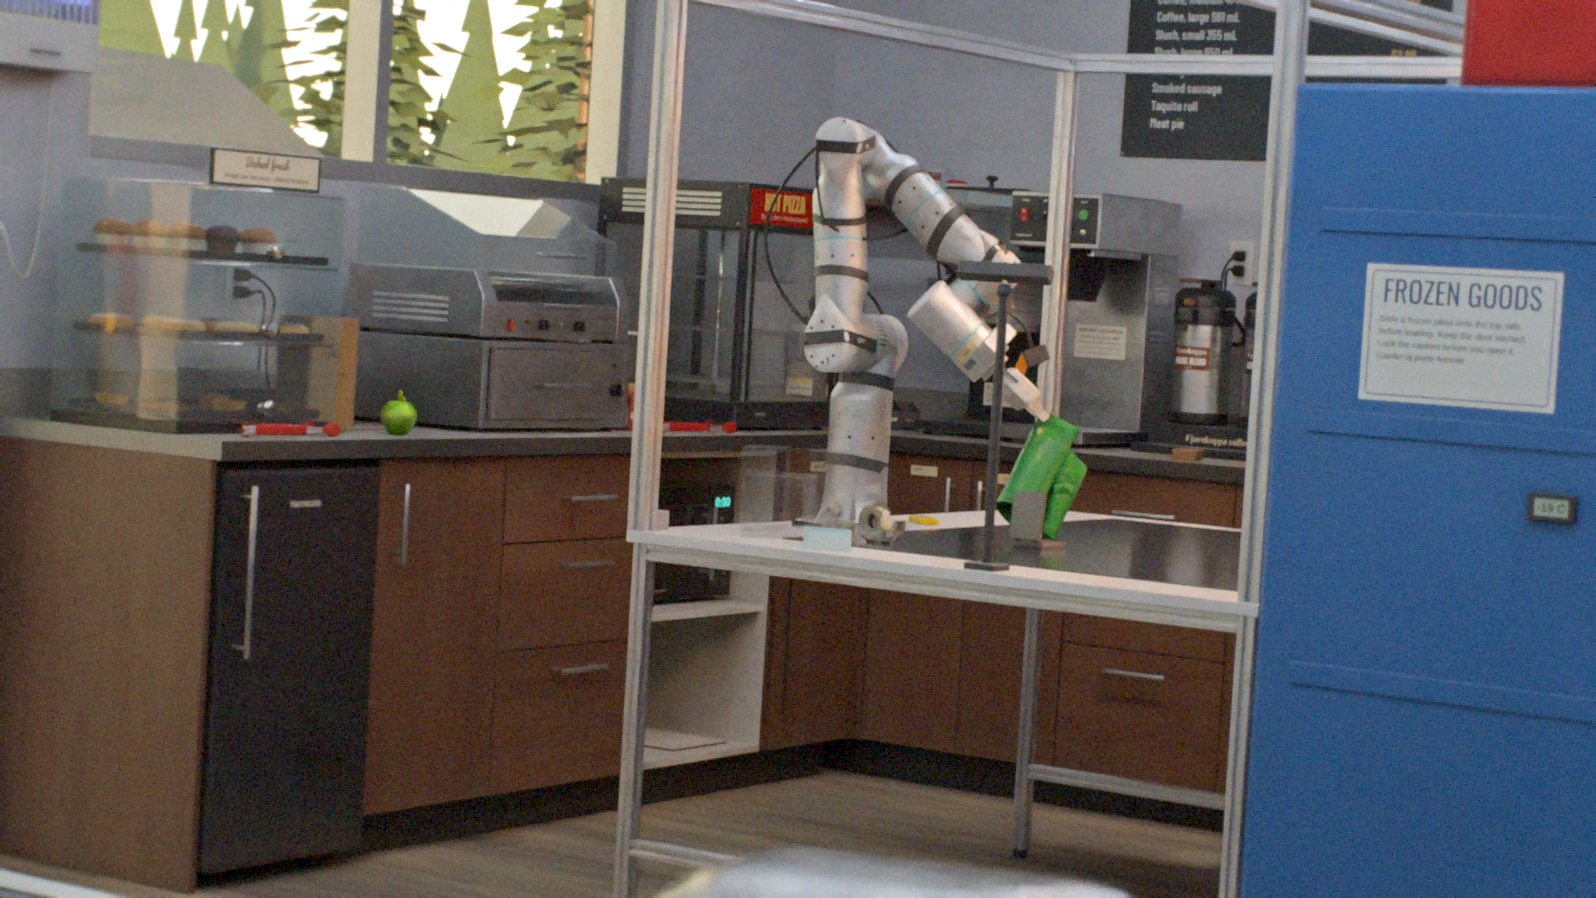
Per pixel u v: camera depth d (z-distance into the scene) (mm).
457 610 6764
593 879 6555
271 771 6285
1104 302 8166
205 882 6279
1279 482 4696
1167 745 7630
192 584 6133
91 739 6292
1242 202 8247
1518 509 4489
